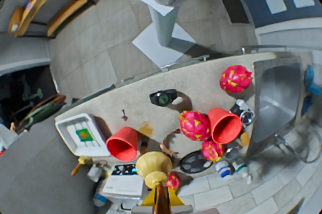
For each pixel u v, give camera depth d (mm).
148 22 954
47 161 282
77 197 338
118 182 356
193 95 339
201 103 348
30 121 311
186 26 956
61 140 419
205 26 936
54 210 158
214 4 795
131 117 377
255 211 181
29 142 217
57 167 325
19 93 1332
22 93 1328
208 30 952
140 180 351
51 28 722
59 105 849
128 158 339
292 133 371
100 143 434
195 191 441
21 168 122
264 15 537
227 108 351
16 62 412
